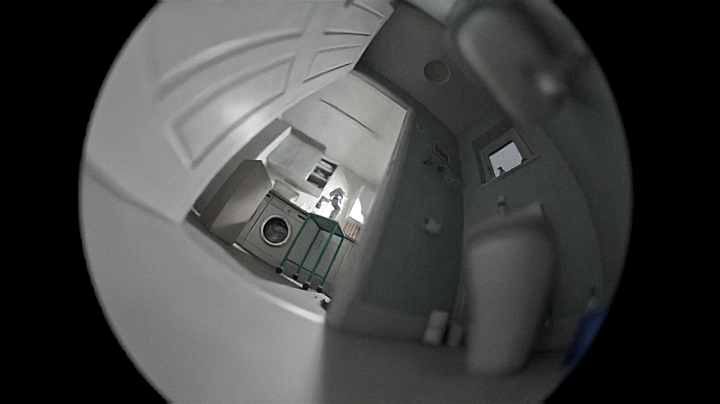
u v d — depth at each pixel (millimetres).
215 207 1038
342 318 537
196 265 273
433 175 1211
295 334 290
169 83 119
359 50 1096
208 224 923
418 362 296
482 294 307
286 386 92
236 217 1124
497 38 136
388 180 949
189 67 146
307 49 542
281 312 404
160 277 101
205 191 1610
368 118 2370
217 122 397
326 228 2065
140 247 89
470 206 1213
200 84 217
